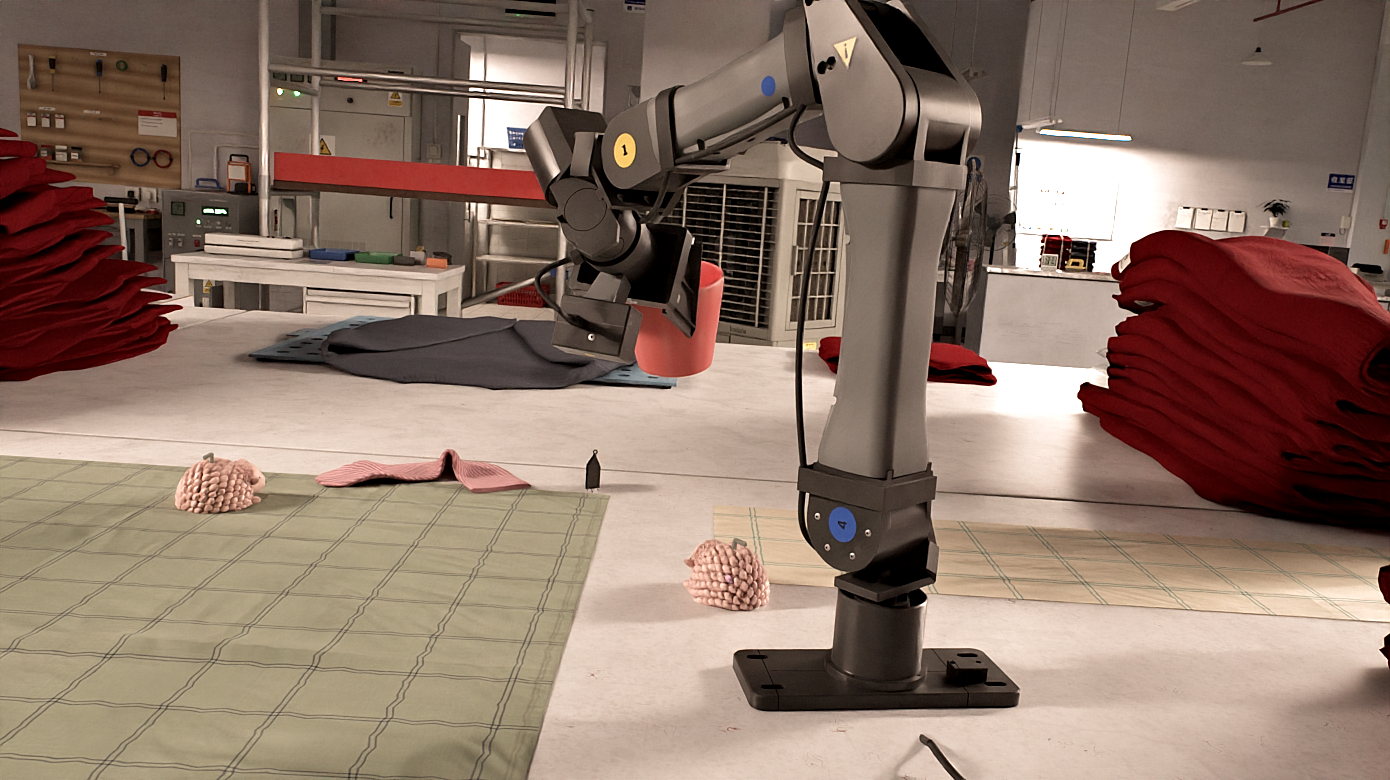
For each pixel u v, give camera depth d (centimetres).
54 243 169.6
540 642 80.5
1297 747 73.1
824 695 73.2
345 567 92.7
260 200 481.8
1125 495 137.8
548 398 171.9
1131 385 177.6
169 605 82.2
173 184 725.0
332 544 98.0
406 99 697.6
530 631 82.4
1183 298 160.2
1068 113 1554.5
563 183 93.4
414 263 456.1
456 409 158.8
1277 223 1572.0
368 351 189.4
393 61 716.4
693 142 82.9
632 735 68.1
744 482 130.2
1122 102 1435.9
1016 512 126.0
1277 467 133.7
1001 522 121.4
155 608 81.4
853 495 73.9
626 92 723.1
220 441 131.0
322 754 63.0
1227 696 80.3
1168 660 86.2
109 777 59.1
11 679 69.1
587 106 540.5
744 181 465.5
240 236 439.3
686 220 496.0
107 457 120.6
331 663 74.3
